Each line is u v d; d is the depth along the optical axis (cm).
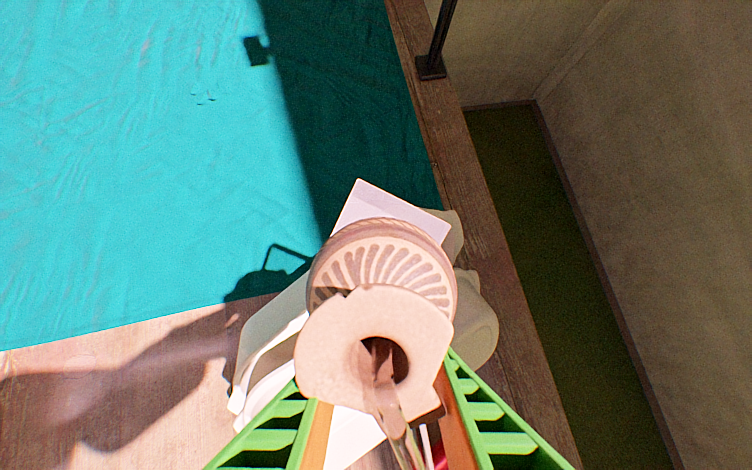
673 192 103.2
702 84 90.5
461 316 29.8
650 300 117.0
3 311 40.0
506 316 43.8
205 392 38.6
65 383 37.9
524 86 153.5
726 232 90.1
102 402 37.5
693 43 91.4
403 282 9.3
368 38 58.9
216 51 55.6
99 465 35.6
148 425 37.1
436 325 6.5
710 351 99.2
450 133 53.2
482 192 49.9
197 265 43.4
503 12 108.3
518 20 112.4
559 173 156.7
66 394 37.6
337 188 48.5
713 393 99.8
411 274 9.4
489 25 112.2
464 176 50.7
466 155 52.0
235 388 27.5
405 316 6.5
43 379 37.9
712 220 93.0
